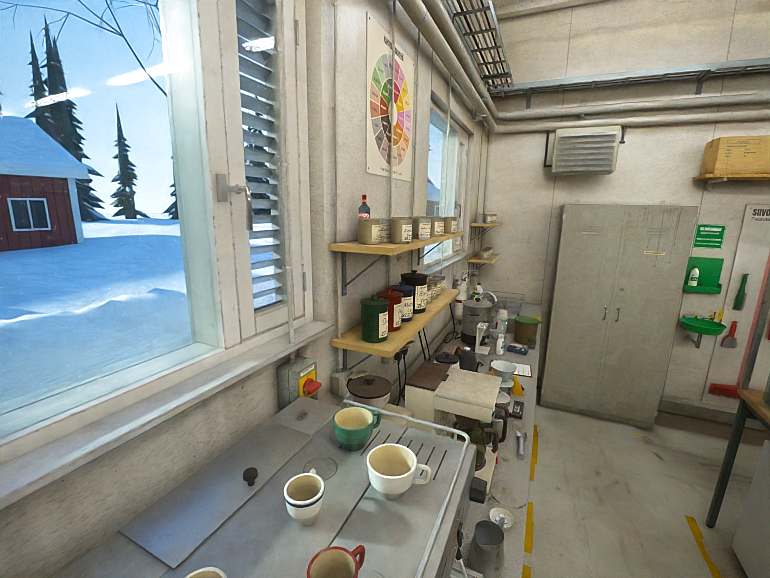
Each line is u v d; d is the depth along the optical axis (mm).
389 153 1423
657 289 2738
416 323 1347
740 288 2837
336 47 991
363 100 1198
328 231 1090
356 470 650
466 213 3022
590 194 3197
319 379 1131
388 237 1170
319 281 1113
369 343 1139
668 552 1878
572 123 3065
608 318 2921
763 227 2720
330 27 988
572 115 3137
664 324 2761
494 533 914
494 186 3535
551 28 3075
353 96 1138
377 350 1094
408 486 571
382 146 1359
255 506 566
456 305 2734
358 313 1330
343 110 1094
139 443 614
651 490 2317
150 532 508
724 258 2871
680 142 2851
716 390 3000
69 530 524
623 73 2744
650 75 2724
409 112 1568
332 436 748
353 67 1119
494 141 3454
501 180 3496
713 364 3028
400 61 1427
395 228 1111
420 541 510
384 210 1445
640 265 2757
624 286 2831
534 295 3571
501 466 1263
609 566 1807
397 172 1516
